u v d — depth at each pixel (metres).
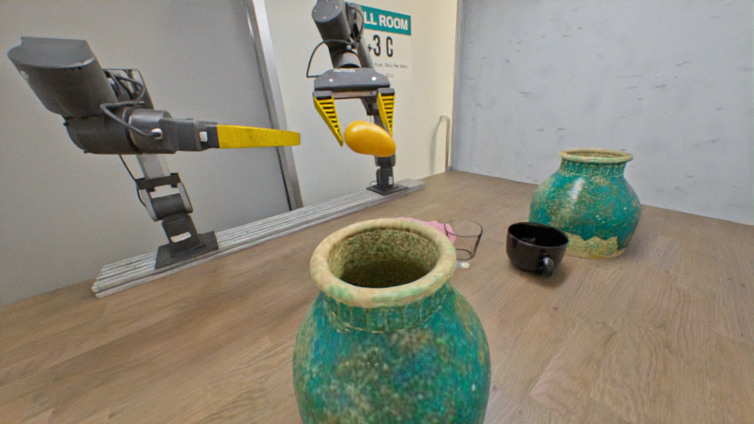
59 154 0.754
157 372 0.376
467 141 1.324
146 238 0.941
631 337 0.386
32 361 0.403
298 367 0.236
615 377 0.332
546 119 1.006
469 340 0.231
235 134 0.307
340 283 0.195
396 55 1.248
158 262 0.606
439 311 0.221
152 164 0.577
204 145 0.300
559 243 0.541
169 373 0.374
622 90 0.808
